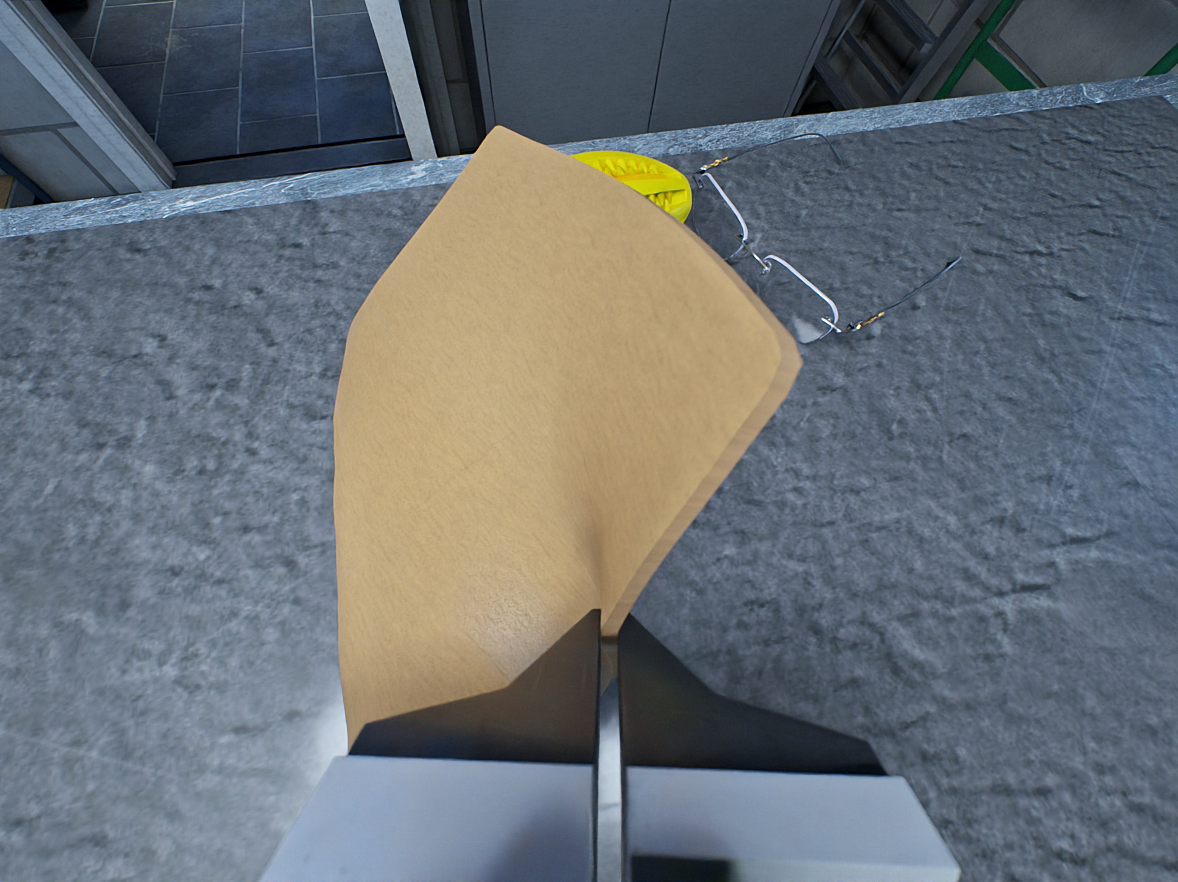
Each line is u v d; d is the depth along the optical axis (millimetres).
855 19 1515
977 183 356
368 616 172
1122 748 210
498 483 165
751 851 57
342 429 210
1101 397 284
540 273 162
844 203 341
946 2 1380
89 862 180
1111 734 212
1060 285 318
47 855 180
